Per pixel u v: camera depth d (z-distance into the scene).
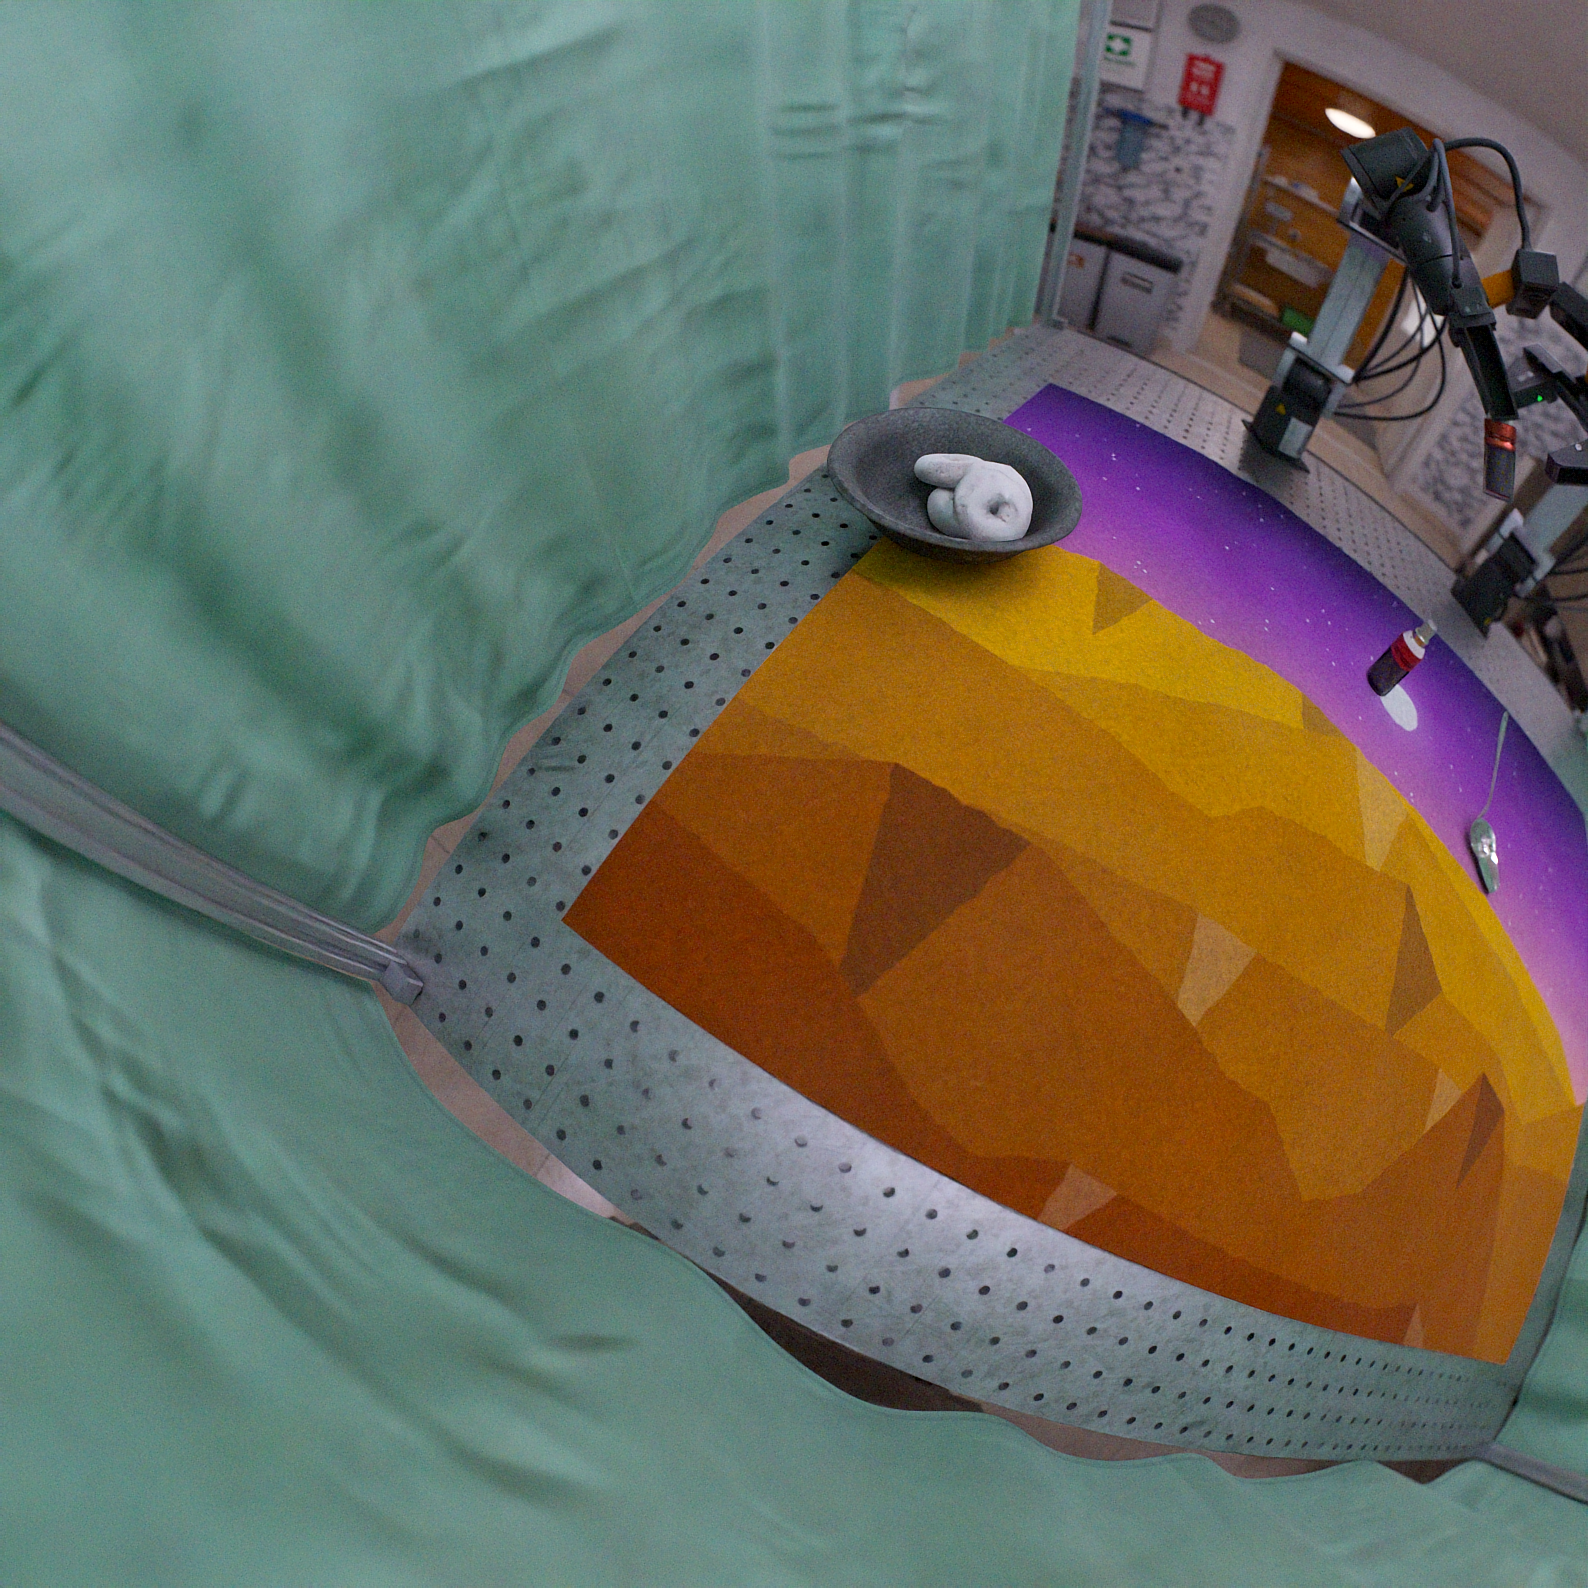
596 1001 0.302
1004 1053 0.285
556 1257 0.186
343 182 0.058
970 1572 0.080
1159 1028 0.285
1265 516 0.458
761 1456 0.126
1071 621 0.386
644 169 0.148
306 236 0.063
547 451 0.250
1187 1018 0.287
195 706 0.139
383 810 0.287
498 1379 0.091
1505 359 0.717
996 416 0.503
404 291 0.122
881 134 0.210
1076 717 0.356
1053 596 0.397
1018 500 0.347
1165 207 1.366
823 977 0.303
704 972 0.304
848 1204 0.263
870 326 0.393
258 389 0.095
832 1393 0.210
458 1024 0.293
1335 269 1.844
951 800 0.337
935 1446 0.174
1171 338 2.065
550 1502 0.057
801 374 0.391
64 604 0.060
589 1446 0.084
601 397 0.246
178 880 0.136
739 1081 0.287
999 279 0.505
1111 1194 0.253
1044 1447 0.190
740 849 0.328
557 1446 0.078
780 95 0.151
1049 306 0.610
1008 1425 0.198
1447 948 0.290
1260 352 2.421
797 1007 0.298
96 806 0.088
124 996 0.090
